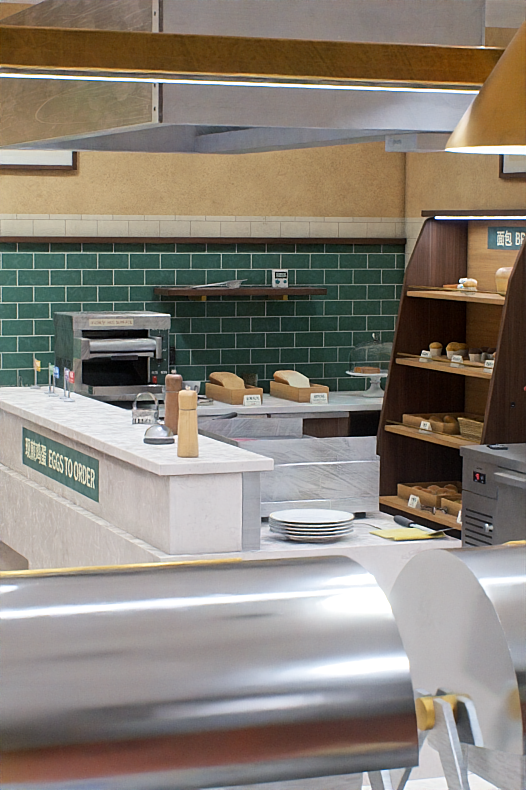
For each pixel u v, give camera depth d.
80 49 2.292
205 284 8.755
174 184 8.670
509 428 7.494
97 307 8.579
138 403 8.355
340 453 5.142
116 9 4.932
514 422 7.500
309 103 4.757
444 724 2.332
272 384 8.732
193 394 4.660
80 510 5.301
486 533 7.109
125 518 4.939
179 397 4.667
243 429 5.620
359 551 4.753
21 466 6.027
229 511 4.638
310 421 8.376
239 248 8.800
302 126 4.756
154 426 4.959
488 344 8.273
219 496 4.625
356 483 5.168
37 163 8.421
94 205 8.542
